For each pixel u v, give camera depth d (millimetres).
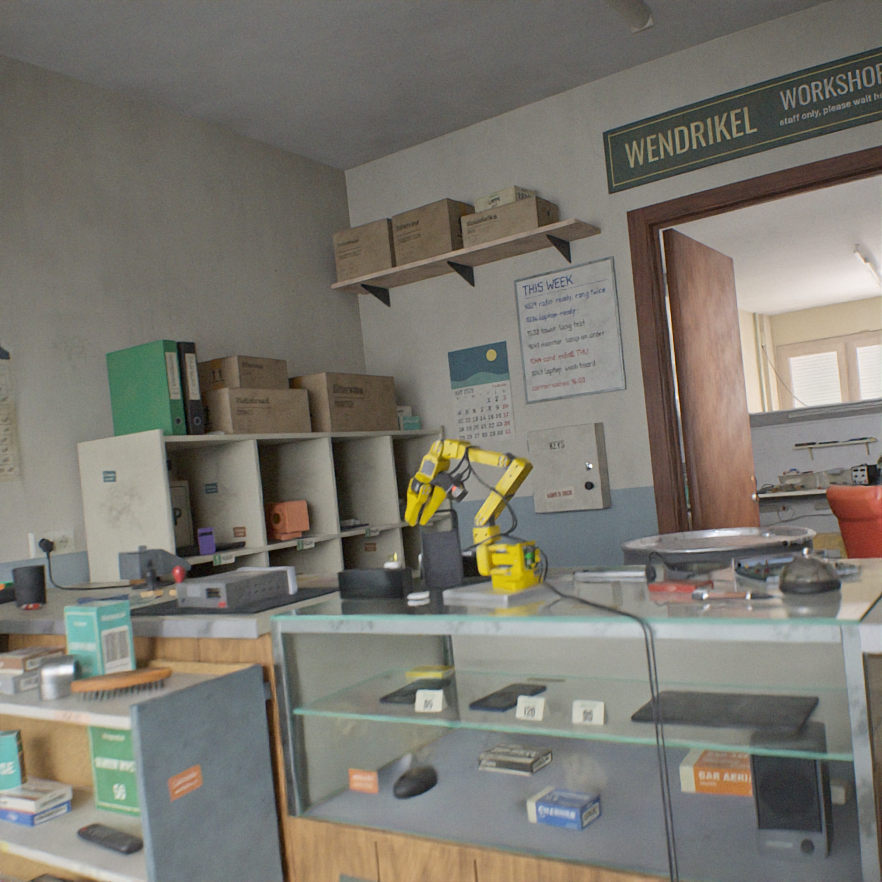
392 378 3798
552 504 3618
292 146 3868
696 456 3529
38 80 2922
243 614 1706
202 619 1704
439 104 3590
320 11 2793
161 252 3287
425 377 4039
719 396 3850
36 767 2016
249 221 3675
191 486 3182
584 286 3577
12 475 2735
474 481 3923
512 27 3024
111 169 3137
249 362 3176
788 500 7804
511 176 3744
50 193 2929
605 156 3495
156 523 2713
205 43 2914
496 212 3535
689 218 3393
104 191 3105
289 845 1647
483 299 3849
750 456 4168
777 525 7866
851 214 6089
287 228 3861
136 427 2930
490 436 3859
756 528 3264
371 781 1551
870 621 1069
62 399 2901
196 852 1457
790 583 1310
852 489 4695
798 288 8891
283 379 3334
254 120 3561
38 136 2908
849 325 10130
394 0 2774
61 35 2751
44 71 2943
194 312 3389
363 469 3719
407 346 4085
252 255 3671
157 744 1414
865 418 7433
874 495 4510
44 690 1591
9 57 2838
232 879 1513
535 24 3019
